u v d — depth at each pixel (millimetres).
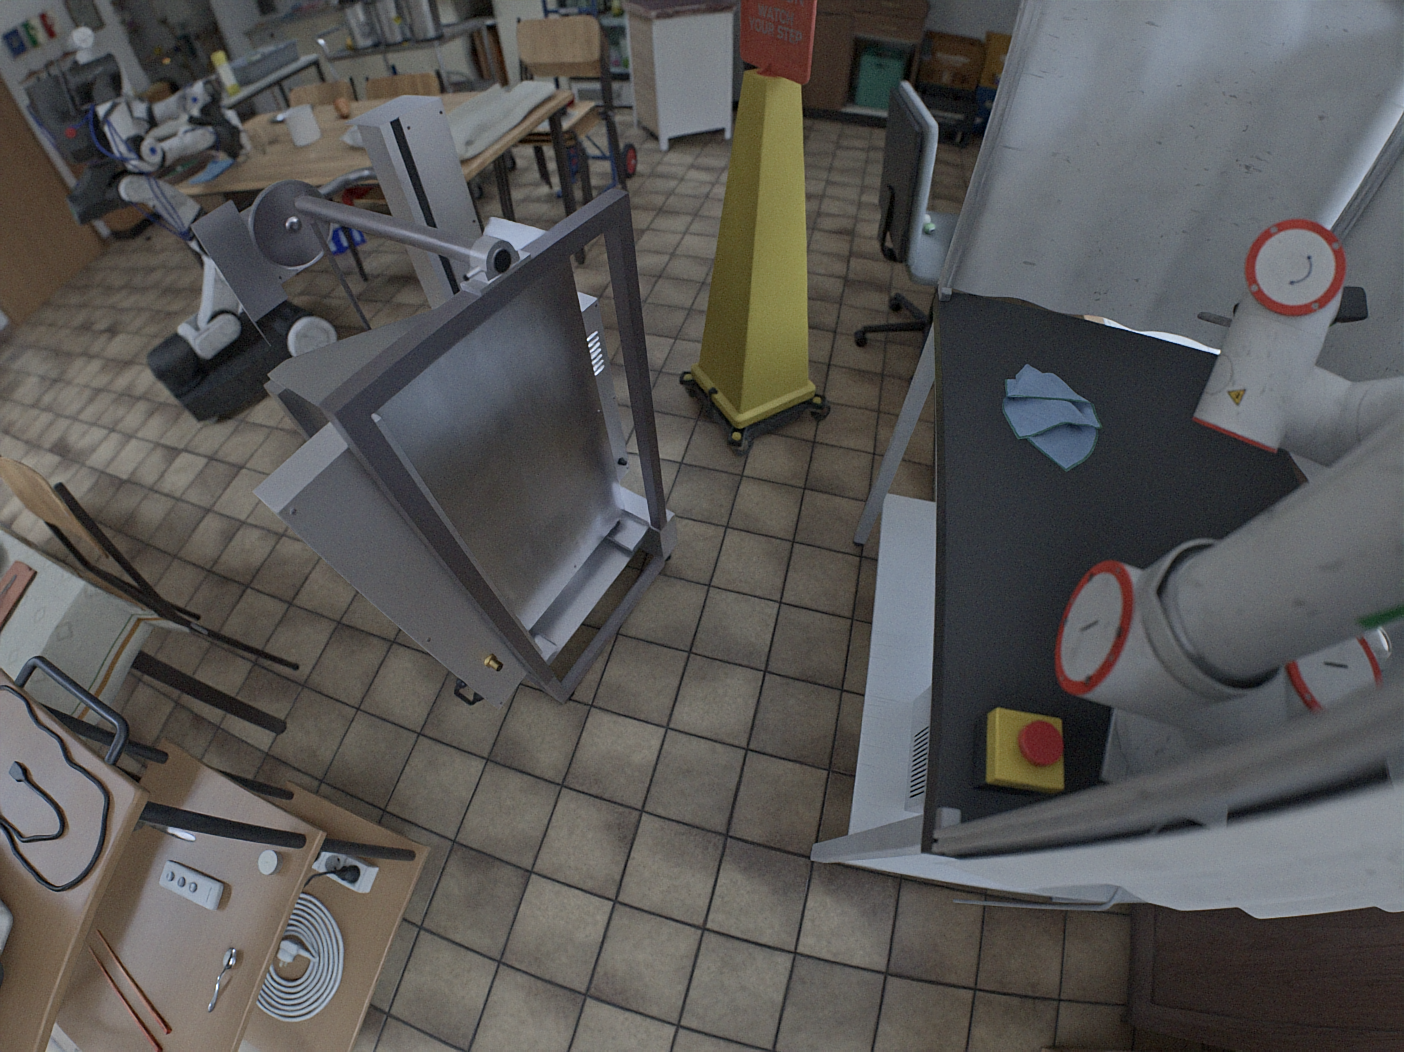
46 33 2122
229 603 1533
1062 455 732
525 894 1129
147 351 2323
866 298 2303
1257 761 168
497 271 608
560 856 1176
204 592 1554
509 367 836
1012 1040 929
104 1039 533
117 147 1172
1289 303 341
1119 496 694
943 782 507
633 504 1477
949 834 446
